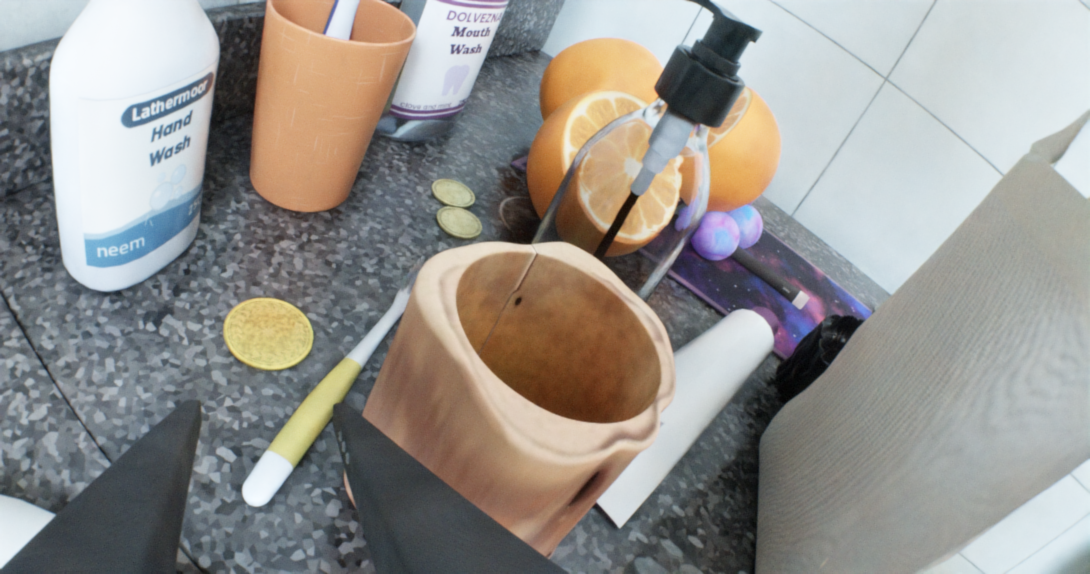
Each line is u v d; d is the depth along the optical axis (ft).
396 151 1.251
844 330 1.241
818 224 2.033
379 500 0.327
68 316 0.654
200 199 0.814
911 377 0.653
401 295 0.935
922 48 1.612
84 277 0.679
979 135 1.616
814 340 1.130
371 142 1.240
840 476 0.701
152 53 0.554
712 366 0.981
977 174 1.666
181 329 0.730
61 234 0.653
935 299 0.671
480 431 0.453
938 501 0.552
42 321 0.628
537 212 1.178
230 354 0.739
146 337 0.695
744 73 1.957
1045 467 0.454
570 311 0.653
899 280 1.948
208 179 0.957
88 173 0.580
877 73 1.725
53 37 0.694
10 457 0.494
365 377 0.809
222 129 1.073
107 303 0.699
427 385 0.509
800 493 0.777
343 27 0.779
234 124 1.099
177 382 0.673
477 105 1.568
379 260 0.989
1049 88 1.423
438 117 1.295
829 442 0.764
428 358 0.500
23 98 0.661
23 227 0.706
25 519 0.434
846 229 1.986
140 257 0.713
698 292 1.305
